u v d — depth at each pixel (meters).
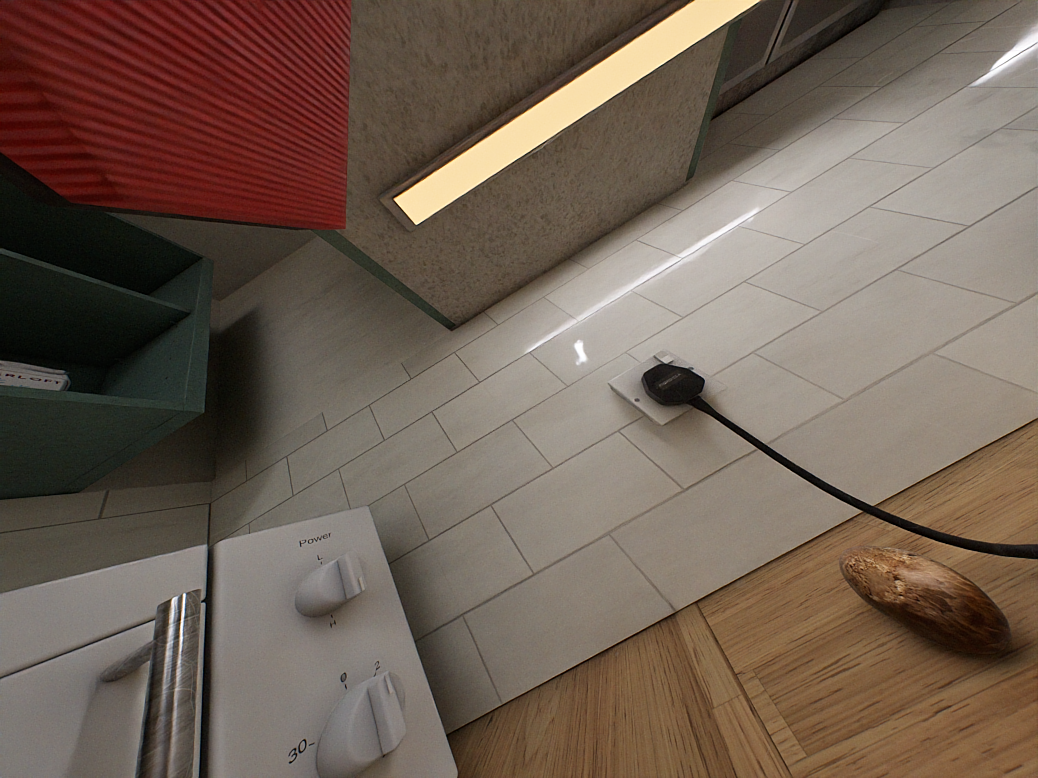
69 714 0.096
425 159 0.223
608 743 0.141
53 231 0.461
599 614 0.217
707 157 0.414
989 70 0.325
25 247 0.461
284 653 0.145
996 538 0.132
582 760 0.140
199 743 0.109
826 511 0.202
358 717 0.135
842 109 0.371
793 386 0.244
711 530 0.218
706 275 0.323
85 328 0.398
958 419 0.201
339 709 0.140
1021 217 0.246
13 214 0.429
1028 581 0.111
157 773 0.083
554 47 0.204
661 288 0.335
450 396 0.366
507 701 0.211
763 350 0.266
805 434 0.226
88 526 0.321
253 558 0.166
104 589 0.120
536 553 0.250
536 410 0.315
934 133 0.311
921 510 0.171
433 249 0.294
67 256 0.492
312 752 0.127
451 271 0.330
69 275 0.347
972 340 0.219
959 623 0.099
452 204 0.256
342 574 0.178
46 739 0.090
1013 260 0.234
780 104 0.415
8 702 0.090
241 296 0.797
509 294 0.421
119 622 0.117
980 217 0.257
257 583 0.159
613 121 0.272
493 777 0.159
